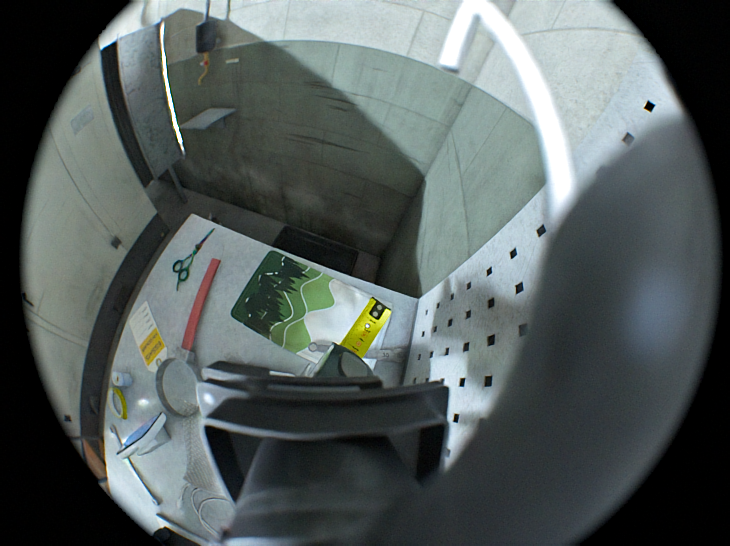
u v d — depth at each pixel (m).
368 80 0.551
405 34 0.374
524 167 0.193
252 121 0.755
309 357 0.293
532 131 0.177
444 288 0.289
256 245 0.369
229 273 0.325
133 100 0.303
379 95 0.595
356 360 0.128
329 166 0.928
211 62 0.440
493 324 0.159
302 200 1.172
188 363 0.209
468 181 0.367
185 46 0.299
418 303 0.377
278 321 0.309
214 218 1.032
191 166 1.076
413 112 0.623
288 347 0.292
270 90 0.613
